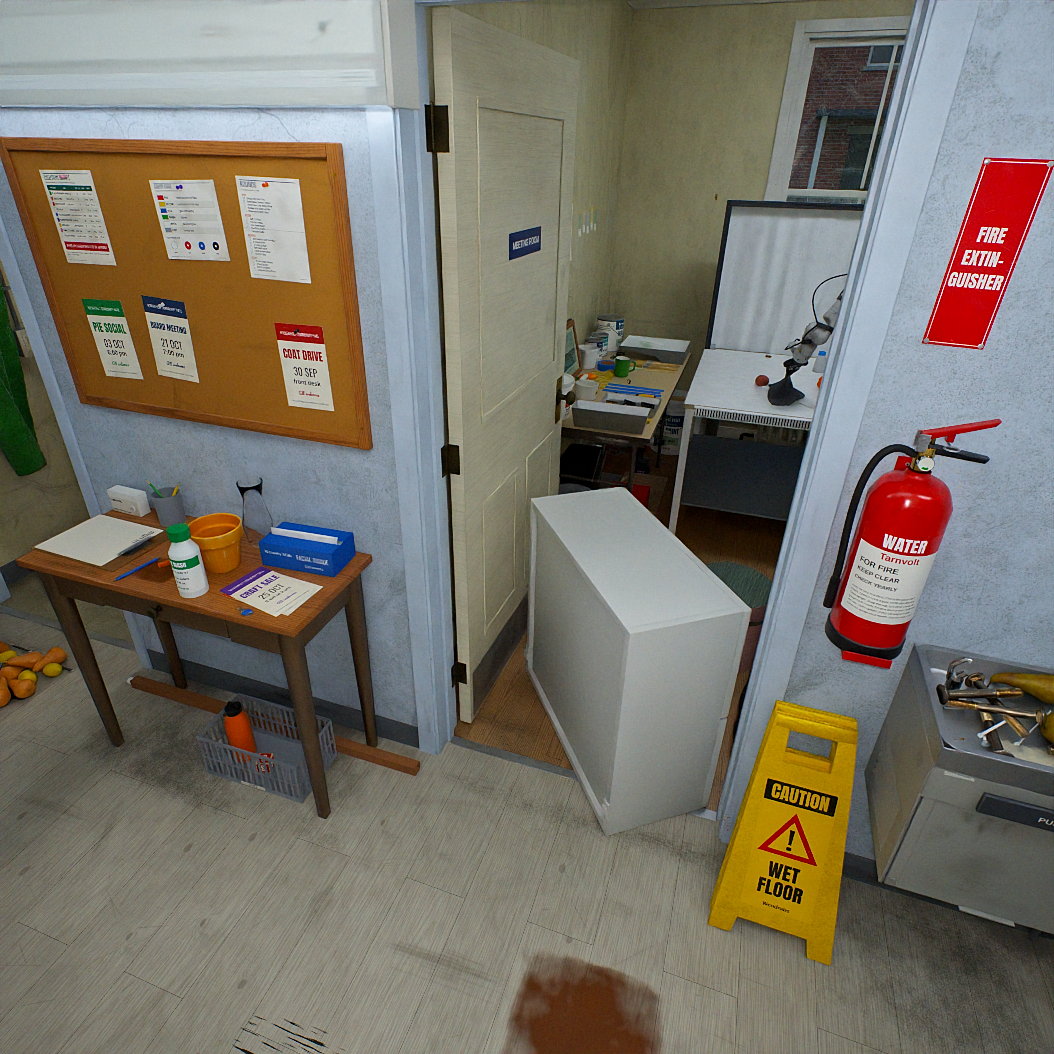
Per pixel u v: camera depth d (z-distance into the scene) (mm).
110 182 1629
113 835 1963
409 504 1780
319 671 2258
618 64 3634
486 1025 1551
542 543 2241
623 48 3675
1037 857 1276
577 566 1897
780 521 3721
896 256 1165
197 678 2517
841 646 1387
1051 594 1351
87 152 1612
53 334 1948
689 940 1726
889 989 1633
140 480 2115
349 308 1560
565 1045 1519
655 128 3956
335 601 1859
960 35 1011
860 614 1333
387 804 2069
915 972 1668
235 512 2037
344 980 1630
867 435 1328
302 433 1779
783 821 1658
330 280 1552
